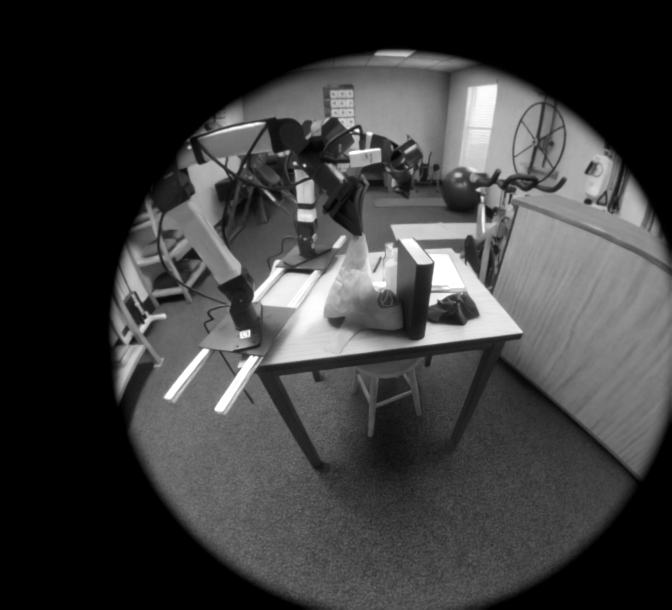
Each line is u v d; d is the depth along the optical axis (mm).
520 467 1138
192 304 2058
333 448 1197
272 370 612
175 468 1052
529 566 825
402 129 4895
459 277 926
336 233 3287
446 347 682
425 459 1170
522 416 1345
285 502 1003
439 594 773
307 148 457
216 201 3271
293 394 1420
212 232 478
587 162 2105
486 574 820
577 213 1007
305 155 460
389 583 804
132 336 1627
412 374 1127
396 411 1358
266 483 1056
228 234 2904
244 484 1043
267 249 2900
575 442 1223
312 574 811
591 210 1090
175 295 2166
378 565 850
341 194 484
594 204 2082
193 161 373
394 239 3163
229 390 513
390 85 4277
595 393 1094
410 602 752
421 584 802
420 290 565
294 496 1025
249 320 625
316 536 915
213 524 898
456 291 855
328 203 502
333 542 903
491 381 1524
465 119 4189
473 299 827
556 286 1100
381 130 4841
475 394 941
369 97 4375
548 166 2627
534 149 2580
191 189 423
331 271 947
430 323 729
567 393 1231
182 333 1775
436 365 1610
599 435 1131
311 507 997
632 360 904
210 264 505
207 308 2015
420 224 3609
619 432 1031
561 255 1028
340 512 989
